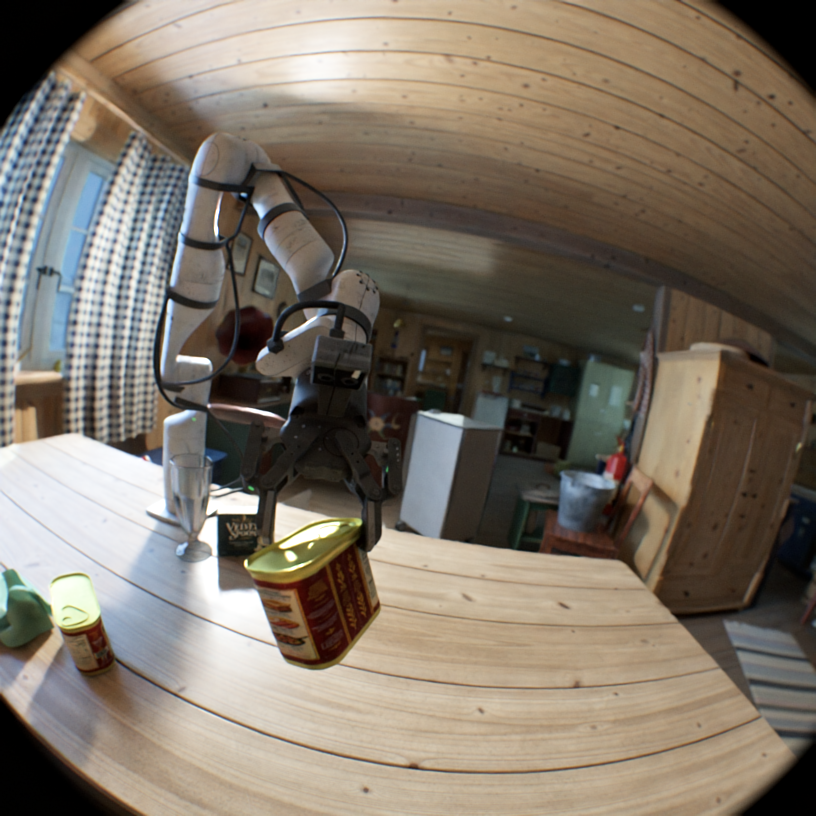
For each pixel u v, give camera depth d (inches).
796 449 54.38
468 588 23.87
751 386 52.04
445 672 15.21
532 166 50.34
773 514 56.98
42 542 13.54
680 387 64.55
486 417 223.05
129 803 3.87
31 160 17.05
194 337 74.01
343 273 16.28
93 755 4.75
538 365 240.49
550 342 237.24
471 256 106.13
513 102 35.18
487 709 12.83
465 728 11.60
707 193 38.51
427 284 154.03
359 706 12.12
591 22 17.93
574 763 9.36
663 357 71.52
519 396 243.89
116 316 44.14
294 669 13.41
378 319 241.50
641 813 6.00
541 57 25.47
